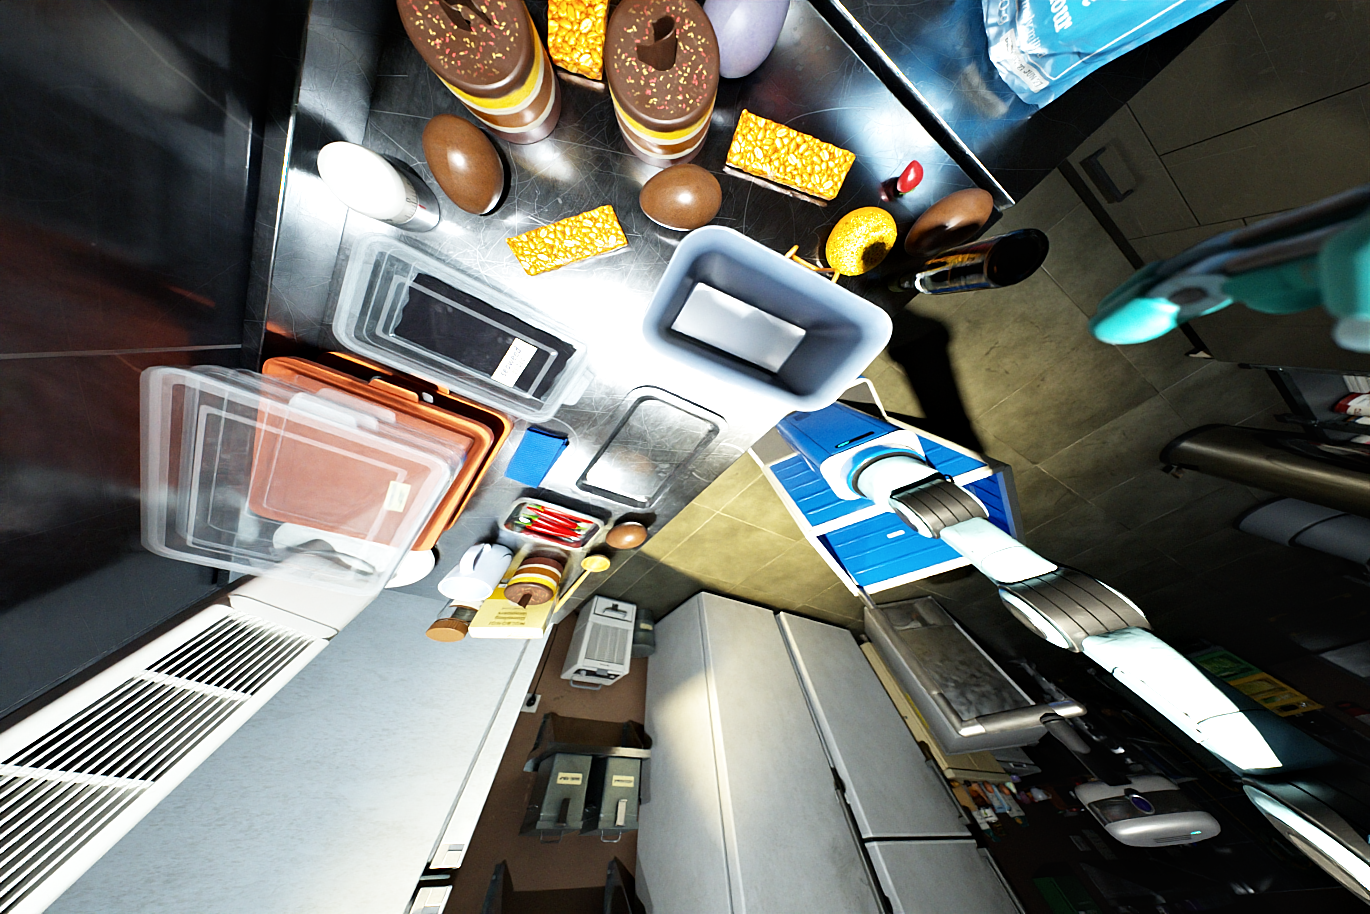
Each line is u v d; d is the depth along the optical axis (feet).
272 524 1.746
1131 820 1.657
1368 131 1.945
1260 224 0.314
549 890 3.741
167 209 0.769
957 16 0.892
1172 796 1.670
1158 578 7.840
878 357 4.223
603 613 6.426
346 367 1.300
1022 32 0.845
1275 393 4.927
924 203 1.129
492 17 0.705
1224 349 3.954
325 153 0.841
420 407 1.230
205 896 1.641
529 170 1.019
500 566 1.863
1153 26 0.740
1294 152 2.176
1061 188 3.307
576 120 0.963
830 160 1.013
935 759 6.064
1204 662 9.659
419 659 2.884
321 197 0.962
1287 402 5.038
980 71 0.955
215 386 1.115
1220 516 6.588
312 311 1.166
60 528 0.999
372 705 2.500
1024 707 2.287
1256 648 10.814
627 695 6.026
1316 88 1.900
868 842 4.103
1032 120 1.023
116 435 0.968
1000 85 0.974
